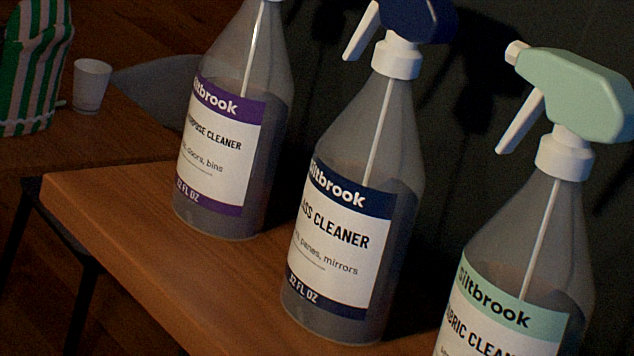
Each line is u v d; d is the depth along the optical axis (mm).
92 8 6086
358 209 897
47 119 2790
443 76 1024
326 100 1139
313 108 1153
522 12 958
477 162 997
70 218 1061
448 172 1022
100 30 5808
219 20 6336
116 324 3505
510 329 784
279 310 961
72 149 2732
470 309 805
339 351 923
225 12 6486
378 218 896
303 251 935
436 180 1033
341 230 906
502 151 823
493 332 791
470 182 1003
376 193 891
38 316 3460
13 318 3425
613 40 893
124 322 3524
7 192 4108
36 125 2760
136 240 1017
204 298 954
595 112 755
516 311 780
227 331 917
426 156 1041
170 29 6037
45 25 2674
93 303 3583
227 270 1002
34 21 2648
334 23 1128
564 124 774
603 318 905
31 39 2646
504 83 973
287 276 956
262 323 938
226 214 1037
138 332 3491
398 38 890
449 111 1020
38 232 3902
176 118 3379
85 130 2841
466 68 1004
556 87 778
